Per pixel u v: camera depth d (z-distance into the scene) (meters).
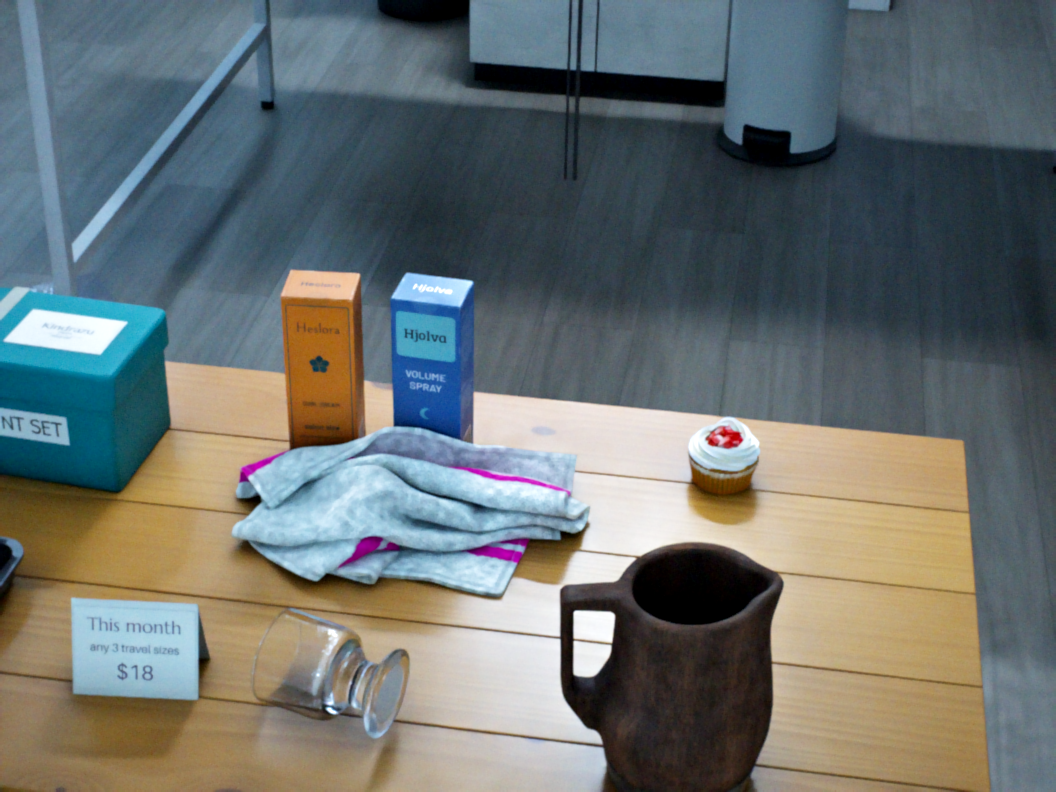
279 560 1.614
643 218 3.957
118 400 1.664
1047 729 2.601
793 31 4.066
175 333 3.504
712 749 1.320
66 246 3.236
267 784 1.391
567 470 1.725
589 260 3.788
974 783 1.405
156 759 1.412
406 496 1.618
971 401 3.346
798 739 1.444
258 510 1.666
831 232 3.916
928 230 3.932
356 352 1.683
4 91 4.487
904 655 1.533
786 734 1.448
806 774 1.411
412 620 1.561
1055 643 2.764
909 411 3.313
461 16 4.980
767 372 3.420
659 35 4.397
